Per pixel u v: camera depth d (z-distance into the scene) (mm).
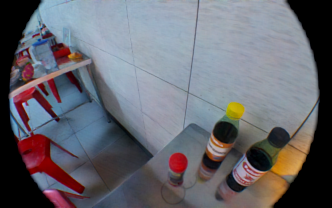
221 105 385
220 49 312
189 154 397
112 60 769
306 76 209
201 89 410
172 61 441
